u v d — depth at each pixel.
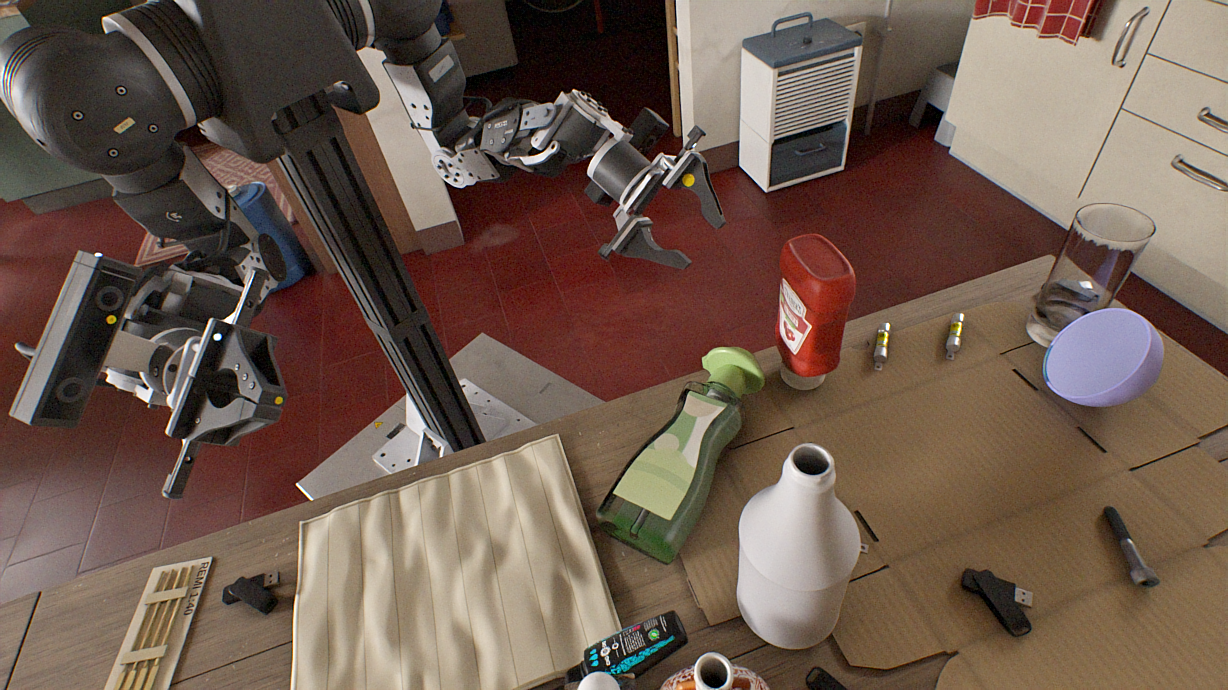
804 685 0.487
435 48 0.721
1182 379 0.636
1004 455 0.601
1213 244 1.566
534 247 2.312
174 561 0.634
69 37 0.493
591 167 0.679
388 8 0.644
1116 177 1.750
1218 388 0.624
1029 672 0.473
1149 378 0.565
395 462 1.088
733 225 2.258
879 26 2.324
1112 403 0.586
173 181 0.584
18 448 1.908
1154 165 1.643
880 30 2.298
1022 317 0.720
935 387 0.666
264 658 0.554
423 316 0.868
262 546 0.634
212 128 0.620
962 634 0.496
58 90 0.474
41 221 2.939
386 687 0.524
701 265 2.122
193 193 0.597
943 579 0.528
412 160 2.110
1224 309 1.649
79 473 1.807
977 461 0.600
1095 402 0.591
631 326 1.955
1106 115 1.723
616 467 0.649
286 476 1.707
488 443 0.691
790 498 0.392
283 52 0.578
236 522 1.622
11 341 2.299
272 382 0.435
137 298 0.511
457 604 0.565
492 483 0.653
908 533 0.559
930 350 0.703
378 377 1.933
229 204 0.659
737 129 2.425
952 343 0.688
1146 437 0.596
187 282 0.578
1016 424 0.623
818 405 0.669
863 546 0.556
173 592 0.605
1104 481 0.571
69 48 0.480
